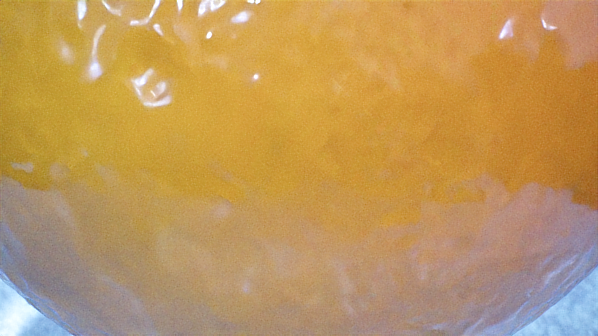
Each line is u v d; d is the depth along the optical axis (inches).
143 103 3.82
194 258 4.05
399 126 3.81
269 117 3.78
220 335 4.29
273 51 3.71
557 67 3.90
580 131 4.04
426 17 3.73
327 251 4.00
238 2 3.69
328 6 3.69
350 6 3.69
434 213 3.98
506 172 3.97
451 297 4.25
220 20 3.71
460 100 3.82
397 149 3.85
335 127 3.79
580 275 4.61
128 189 3.95
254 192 3.88
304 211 3.91
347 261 4.03
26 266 4.43
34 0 3.86
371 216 3.94
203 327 4.27
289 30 3.70
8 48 3.94
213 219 3.95
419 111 3.81
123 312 4.32
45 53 3.88
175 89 3.79
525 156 3.98
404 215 3.96
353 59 3.73
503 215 4.06
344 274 4.06
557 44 3.87
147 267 4.11
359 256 4.02
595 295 8.85
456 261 4.12
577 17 3.89
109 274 4.20
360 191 3.89
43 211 4.14
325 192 3.89
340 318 4.20
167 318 4.27
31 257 4.34
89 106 3.88
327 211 3.92
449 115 3.83
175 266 4.08
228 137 3.81
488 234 4.09
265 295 4.12
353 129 3.80
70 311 4.50
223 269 4.06
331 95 3.75
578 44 3.91
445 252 4.08
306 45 3.71
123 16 3.76
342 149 3.82
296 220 3.93
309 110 3.77
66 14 3.82
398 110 3.79
